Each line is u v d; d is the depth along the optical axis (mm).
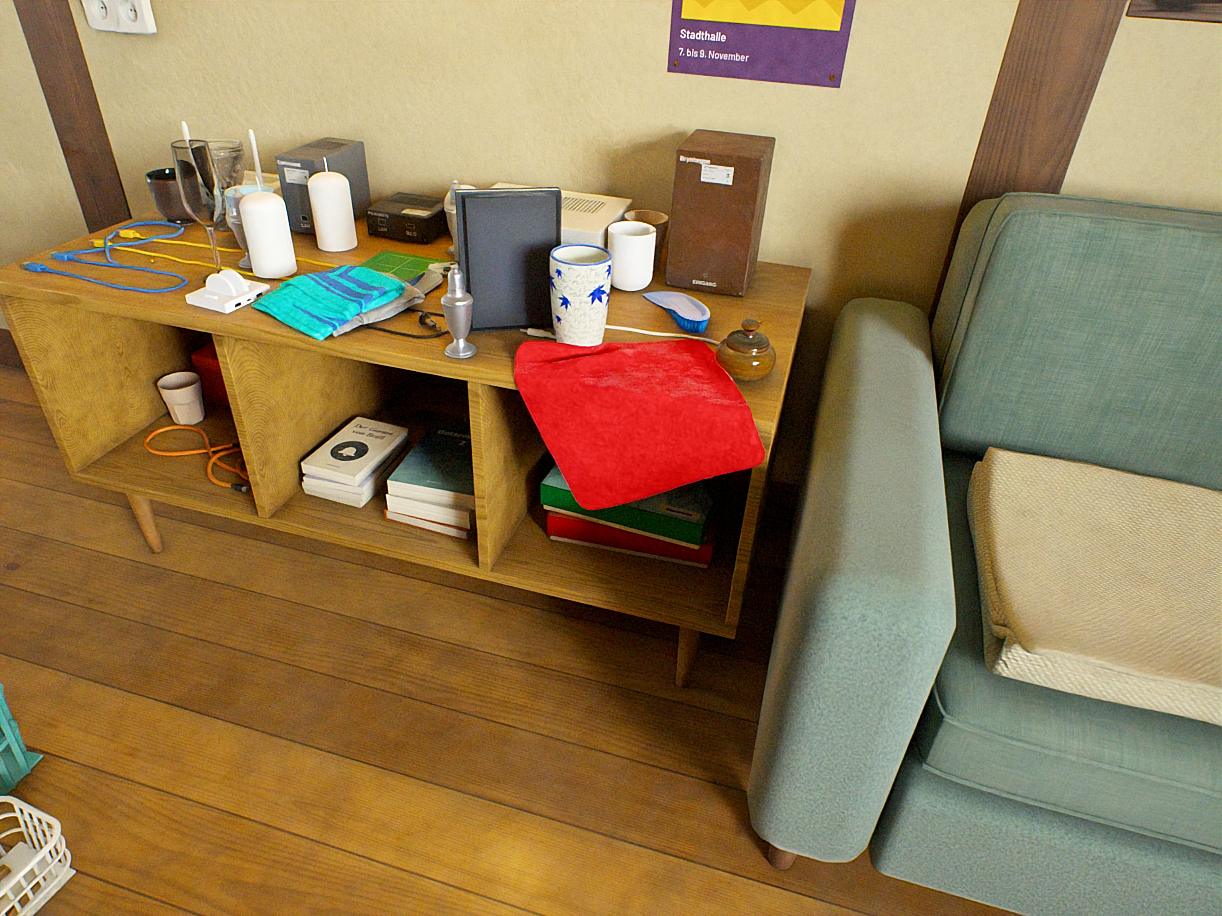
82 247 1428
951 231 1410
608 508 1362
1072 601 975
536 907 1121
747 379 1104
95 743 1305
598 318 1113
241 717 1359
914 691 851
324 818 1216
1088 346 1142
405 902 1119
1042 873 965
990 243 1151
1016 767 903
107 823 1194
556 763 1313
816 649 856
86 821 1195
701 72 1384
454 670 1464
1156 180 1284
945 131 1330
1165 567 1045
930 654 819
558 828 1220
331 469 1467
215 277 1243
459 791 1263
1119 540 1083
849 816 981
